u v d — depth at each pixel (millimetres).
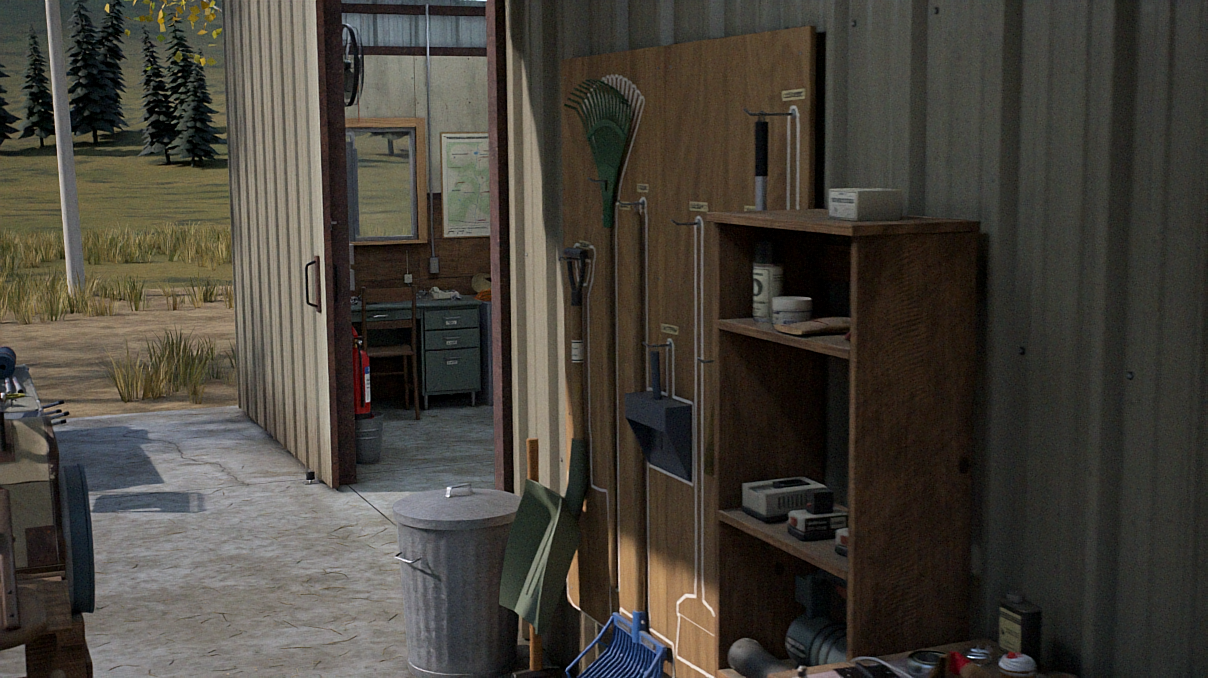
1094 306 2730
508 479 5753
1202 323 2533
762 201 3588
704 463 4064
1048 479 2924
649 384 4450
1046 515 2936
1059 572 2903
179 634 5802
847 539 3091
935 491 3049
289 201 8657
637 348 4445
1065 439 2864
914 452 3018
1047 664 2960
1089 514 2775
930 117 3201
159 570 6672
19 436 4690
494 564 5226
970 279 3023
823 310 3562
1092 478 2761
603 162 4609
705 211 4054
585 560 4995
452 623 5217
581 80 4780
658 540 4459
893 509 3014
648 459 4471
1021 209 2949
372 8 10710
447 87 10990
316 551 6956
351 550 6967
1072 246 2814
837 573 3044
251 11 9344
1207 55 2488
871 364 2954
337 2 7975
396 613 6034
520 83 5413
